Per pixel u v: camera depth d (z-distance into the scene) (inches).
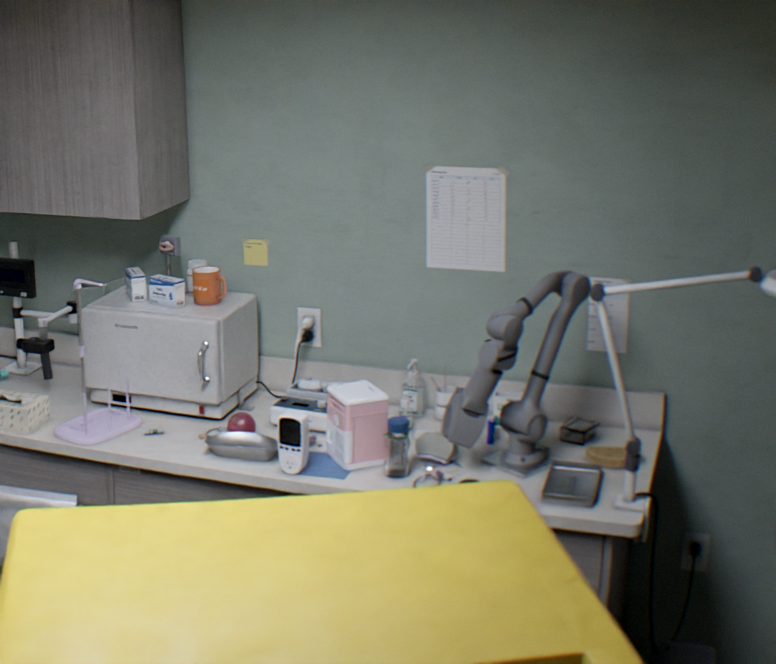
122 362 132.27
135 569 65.39
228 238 137.65
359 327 131.15
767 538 110.83
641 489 102.09
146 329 129.98
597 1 112.25
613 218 114.89
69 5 128.62
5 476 131.25
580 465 107.35
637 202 113.37
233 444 121.30
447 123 122.34
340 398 113.39
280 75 131.06
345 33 126.42
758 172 106.68
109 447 123.61
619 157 113.63
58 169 132.84
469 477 109.00
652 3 109.48
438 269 125.40
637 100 111.80
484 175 121.12
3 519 107.33
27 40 132.07
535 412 108.68
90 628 59.57
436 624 57.01
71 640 58.53
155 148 131.14
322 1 127.12
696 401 113.02
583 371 118.82
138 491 122.54
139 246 143.86
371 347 130.79
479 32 118.98
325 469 113.99
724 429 111.86
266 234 135.13
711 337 111.37
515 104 118.29
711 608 114.80
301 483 111.66
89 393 140.21
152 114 130.28
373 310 129.98
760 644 112.42
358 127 127.46
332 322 132.72
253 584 62.77
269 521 69.88
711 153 108.80
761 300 108.25
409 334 128.25
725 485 112.51
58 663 56.51
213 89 135.48
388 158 126.30
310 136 130.47
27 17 131.57
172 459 119.41
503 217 120.78
